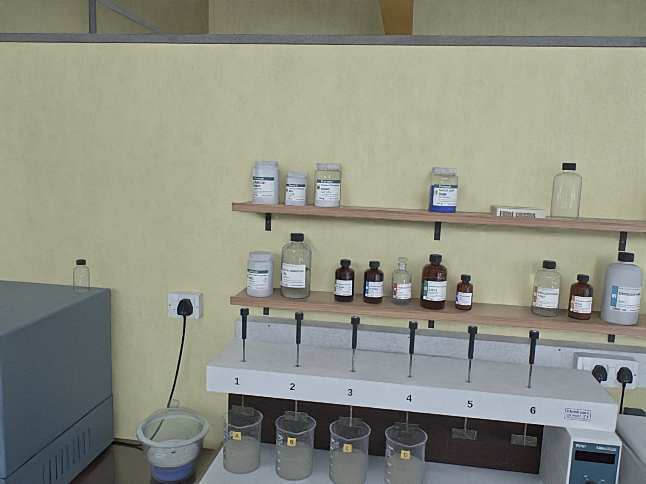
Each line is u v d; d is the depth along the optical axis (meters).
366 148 1.836
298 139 1.866
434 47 1.761
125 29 4.281
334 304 1.721
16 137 2.019
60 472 1.739
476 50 1.744
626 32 5.404
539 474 1.584
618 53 1.685
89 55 1.935
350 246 1.889
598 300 1.792
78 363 1.803
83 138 1.981
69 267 2.058
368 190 1.854
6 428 1.483
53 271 2.071
